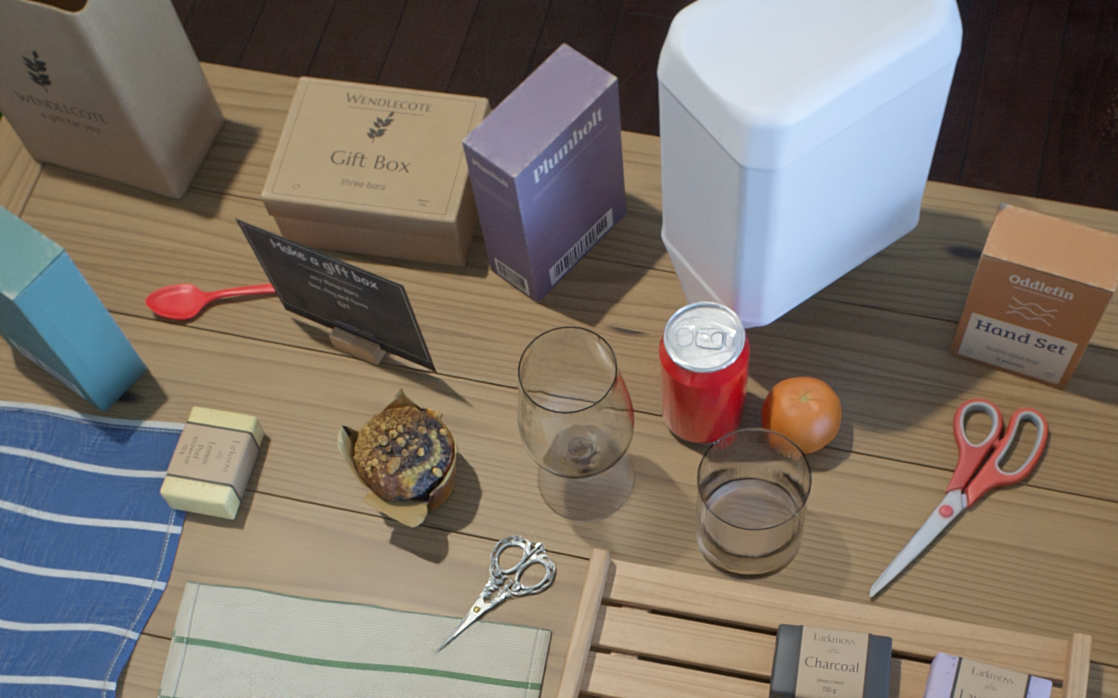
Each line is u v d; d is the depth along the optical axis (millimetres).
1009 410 1077
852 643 965
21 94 1115
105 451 1101
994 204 1144
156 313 1147
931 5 851
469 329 1127
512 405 1100
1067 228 974
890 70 852
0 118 1348
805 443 1038
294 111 1130
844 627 999
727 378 987
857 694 952
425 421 1025
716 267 992
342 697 1018
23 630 1051
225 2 2363
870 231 1006
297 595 1052
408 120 1121
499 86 2271
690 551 1049
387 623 1037
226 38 2335
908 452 1069
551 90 1006
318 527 1071
